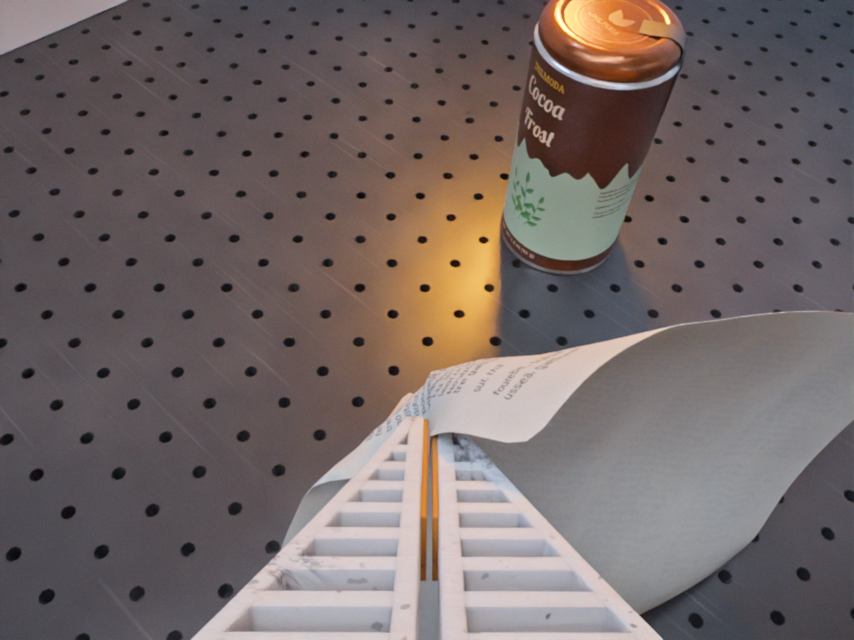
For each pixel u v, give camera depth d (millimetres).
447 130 484
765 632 309
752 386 230
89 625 295
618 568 260
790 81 539
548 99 335
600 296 410
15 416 346
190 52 517
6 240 408
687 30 570
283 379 367
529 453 218
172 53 515
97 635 293
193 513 324
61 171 441
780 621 316
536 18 567
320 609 91
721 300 413
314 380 367
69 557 310
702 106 515
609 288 414
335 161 461
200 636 85
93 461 335
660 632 306
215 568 311
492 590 101
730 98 523
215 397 358
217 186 442
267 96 494
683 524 269
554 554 105
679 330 164
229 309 390
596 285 414
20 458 334
